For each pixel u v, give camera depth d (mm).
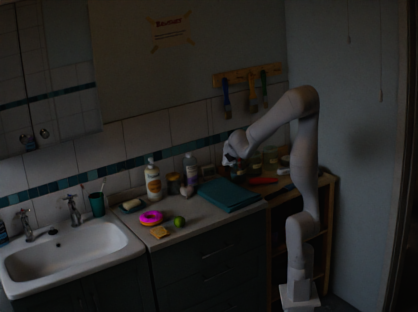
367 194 2367
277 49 2569
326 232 2619
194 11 2227
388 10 1916
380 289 2417
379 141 2203
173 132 2359
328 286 2842
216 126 2490
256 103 2539
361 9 2053
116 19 2030
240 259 2226
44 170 2050
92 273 1795
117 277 1889
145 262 1933
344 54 2242
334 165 2534
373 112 2187
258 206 2165
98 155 2176
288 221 1539
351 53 2199
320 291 2800
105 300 1890
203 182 2442
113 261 1831
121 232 2042
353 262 2587
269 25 2491
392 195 2197
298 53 2533
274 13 2485
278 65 2581
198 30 2271
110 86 2116
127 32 2079
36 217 2091
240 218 2146
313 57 2441
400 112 2023
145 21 2109
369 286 2511
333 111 2428
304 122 1445
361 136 2301
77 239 2080
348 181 2469
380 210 2311
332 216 2589
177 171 2441
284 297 1656
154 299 2055
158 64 2213
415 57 1921
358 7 2064
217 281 2199
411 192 2184
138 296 1976
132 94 2188
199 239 2052
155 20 2132
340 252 2668
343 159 2460
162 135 2331
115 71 2107
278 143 2764
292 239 1539
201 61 2334
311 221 1520
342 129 2407
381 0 1930
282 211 2836
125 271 1893
